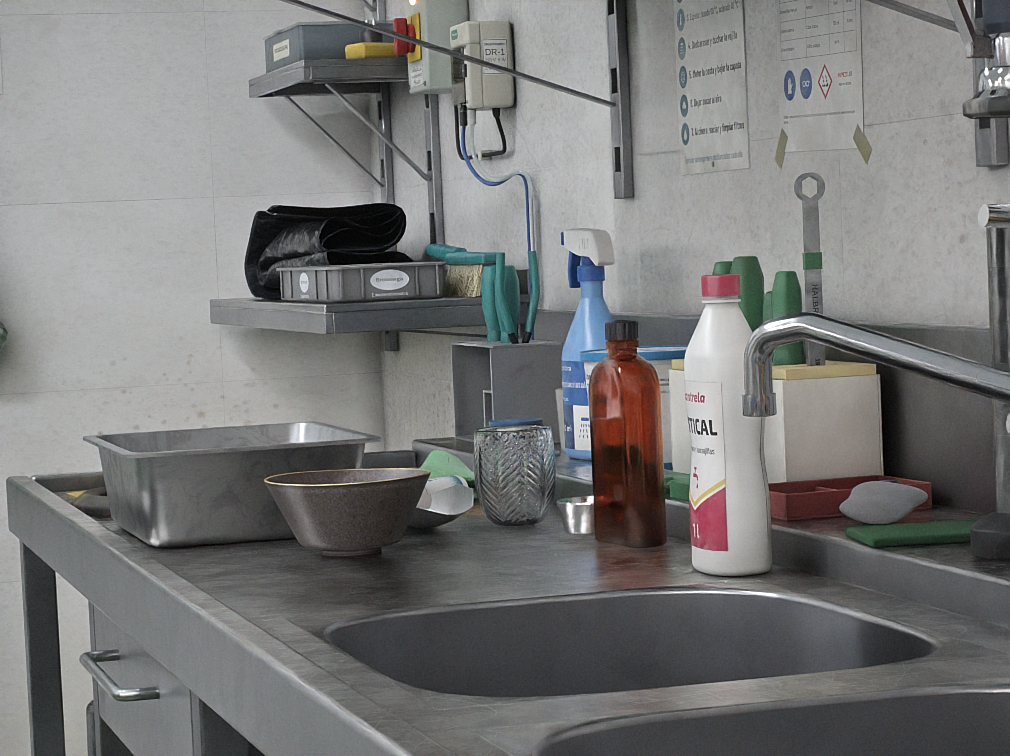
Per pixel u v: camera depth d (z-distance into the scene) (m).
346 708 1.541
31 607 3.305
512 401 3.303
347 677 1.786
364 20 4.439
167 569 2.267
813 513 2.318
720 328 2.220
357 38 4.043
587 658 2.154
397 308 3.538
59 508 2.873
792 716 1.624
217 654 1.918
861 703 1.636
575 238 3.055
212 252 4.380
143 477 2.603
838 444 2.444
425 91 3.848
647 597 2.163
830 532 2.210
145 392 4.357
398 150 4.014
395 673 2.100
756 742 1.617
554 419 3.320
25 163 4.285
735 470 2.212
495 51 3.610
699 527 2.240
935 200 2.399
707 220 2.955
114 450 2.643
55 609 3.314
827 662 2.038
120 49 4.322
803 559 2.229
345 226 3.992
